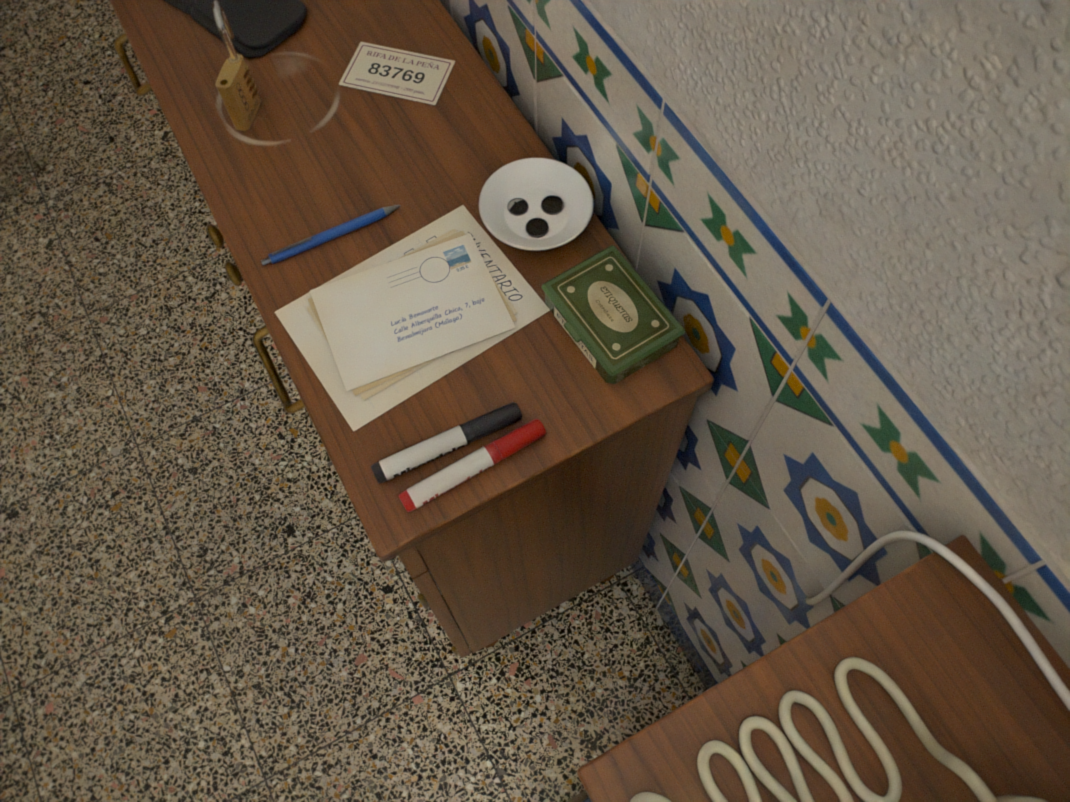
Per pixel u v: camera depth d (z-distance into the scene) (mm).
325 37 949
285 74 927
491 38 907
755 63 523
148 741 1395
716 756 492
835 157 496
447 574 888
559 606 1473
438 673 1431
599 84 722
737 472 844
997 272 424
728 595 1057
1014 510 496
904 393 533
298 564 1514
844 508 674
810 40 469
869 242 504
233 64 853
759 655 1055
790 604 879
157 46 949
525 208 834
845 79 459
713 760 491
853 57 446
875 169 470
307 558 1519
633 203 772
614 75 690
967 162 409
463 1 933
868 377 560
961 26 376
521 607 1220
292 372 773
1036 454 458
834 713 500
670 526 1150
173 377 1677
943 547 533
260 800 1355
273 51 942
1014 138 378
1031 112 364
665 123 650
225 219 847
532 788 1353
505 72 916
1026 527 493
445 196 852
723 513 936
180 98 916
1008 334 437
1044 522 477
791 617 893
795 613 877
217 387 1666
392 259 821
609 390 758
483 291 799
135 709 1417
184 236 1819
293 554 1522
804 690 506
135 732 1402
